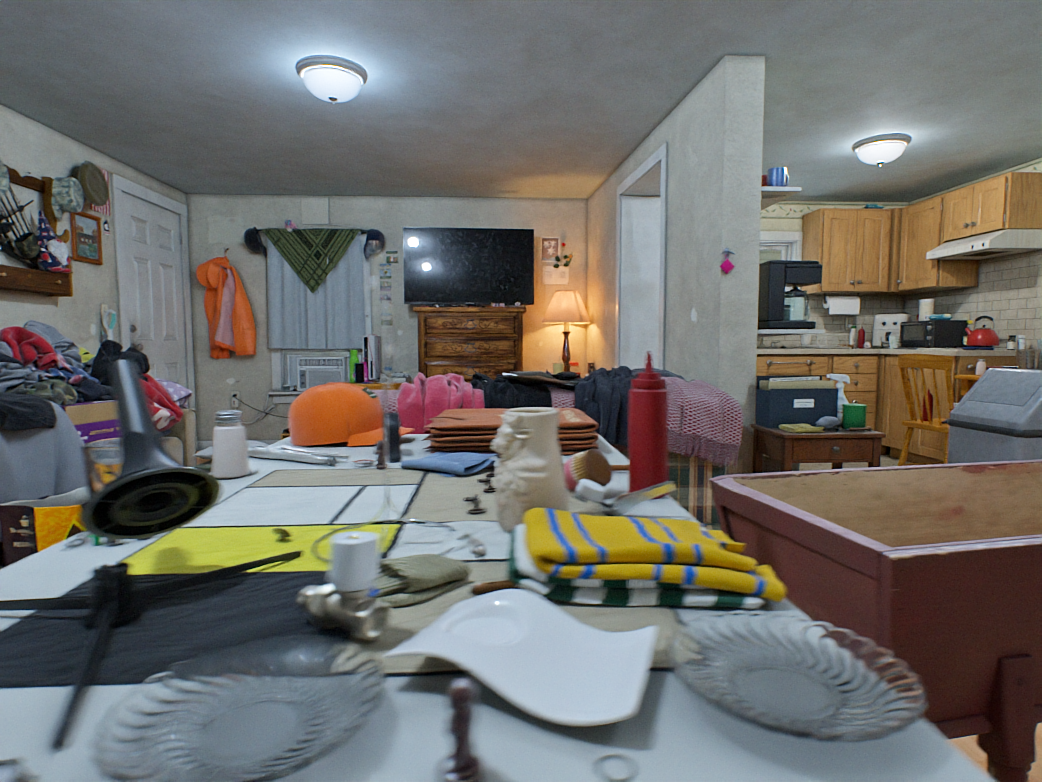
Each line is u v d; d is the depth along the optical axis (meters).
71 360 3.061
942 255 4.588
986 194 4.318
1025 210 4.154
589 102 3.251
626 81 2.990
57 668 0.411
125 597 0.477
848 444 2.532
